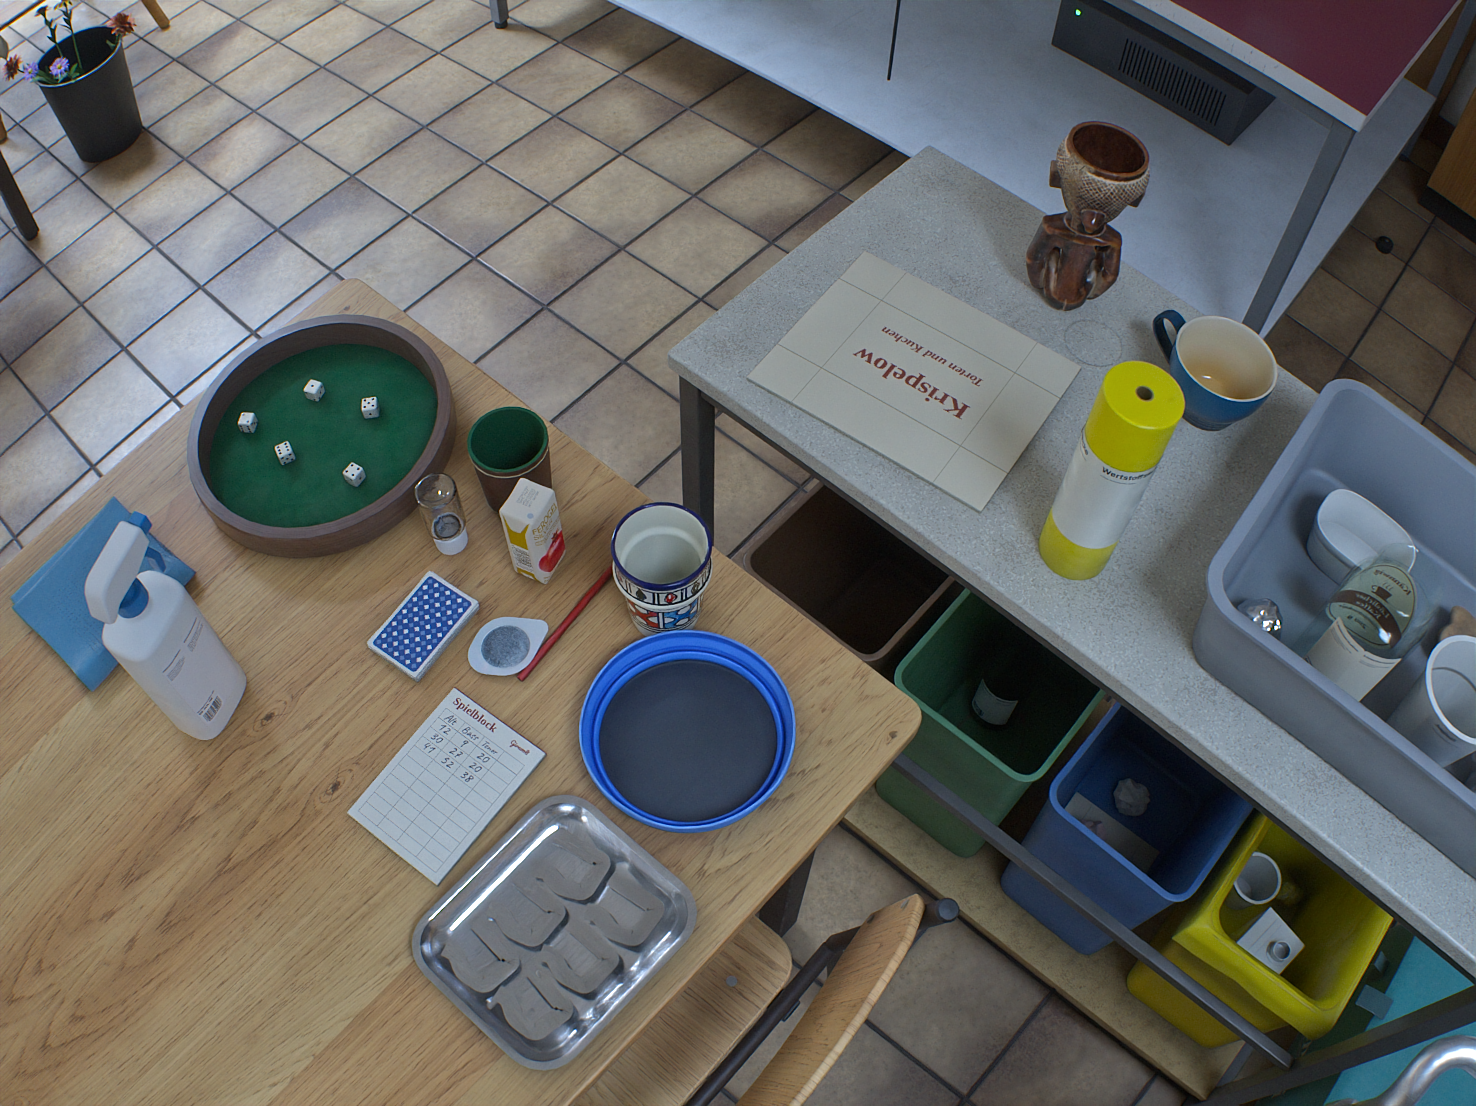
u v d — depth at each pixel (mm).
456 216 2387
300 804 1035
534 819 1019
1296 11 1531
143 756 1050
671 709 1081
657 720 1076
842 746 1073
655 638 1086
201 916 982
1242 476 1074
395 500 1138
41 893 981
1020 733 1755
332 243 2354
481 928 978
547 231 2366
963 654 1660
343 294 1314
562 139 2502
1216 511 1054
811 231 2375
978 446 1073
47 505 2051
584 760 1027
